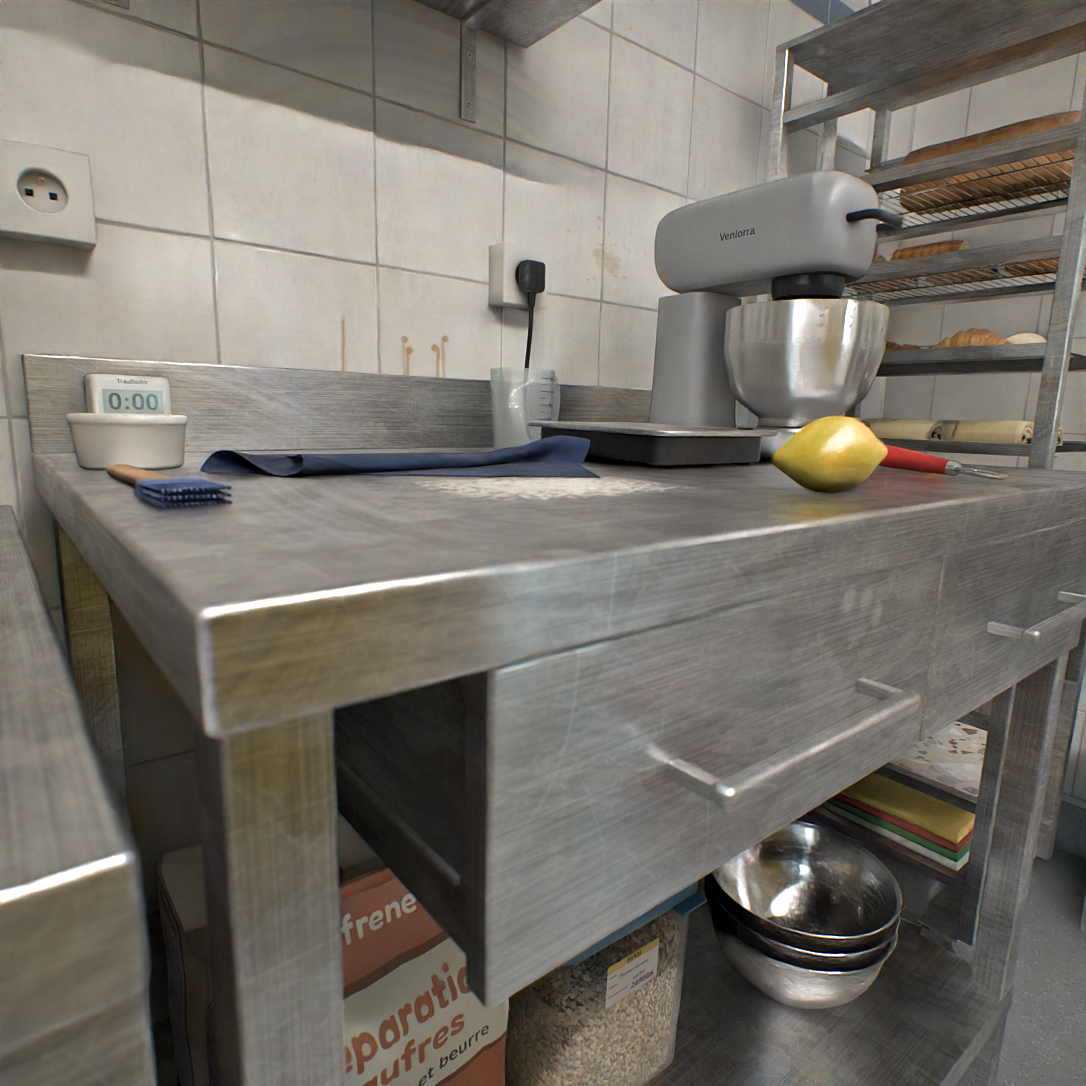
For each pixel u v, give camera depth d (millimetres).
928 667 548
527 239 1057
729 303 1010
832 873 1007
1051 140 938
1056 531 693
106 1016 175
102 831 172
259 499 408
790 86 1233
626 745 328
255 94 796
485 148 989
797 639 411
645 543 300
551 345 1117
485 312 1031
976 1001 923
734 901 867
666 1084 798
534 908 307
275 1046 257
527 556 265
